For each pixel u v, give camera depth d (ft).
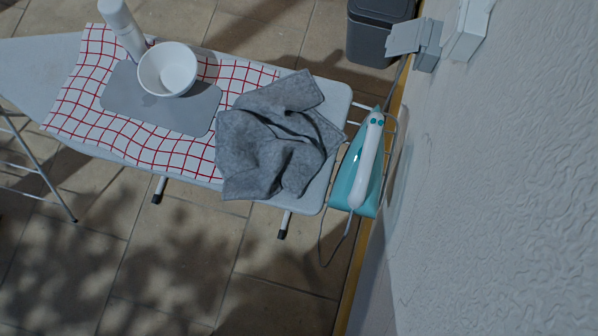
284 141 3.316
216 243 6.175
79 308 5.966
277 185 3.433
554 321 0.850
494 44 1.795
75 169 6.456
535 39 1.350
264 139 3.505
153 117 3.585
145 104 3.614
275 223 6.237
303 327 5.890
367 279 3.814
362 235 5.380
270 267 6.087
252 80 3.672
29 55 3.753
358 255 5.204
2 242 6.195
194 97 3.626
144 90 3.645
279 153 3.287
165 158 3.509
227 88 3.656
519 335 0.970
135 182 6.400
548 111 1.128
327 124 3.560
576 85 1.013
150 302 5.982
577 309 0.787
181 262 6.113
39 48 3.769
